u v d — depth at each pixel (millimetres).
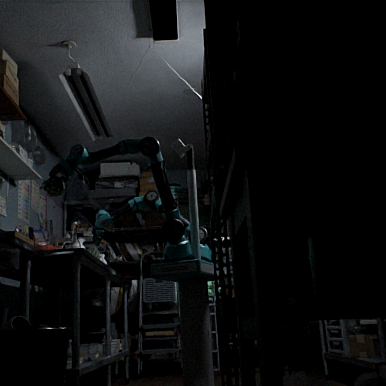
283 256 1770
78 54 3455
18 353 1335
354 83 1873
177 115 4535
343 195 1523
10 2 2879
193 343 2574
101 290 4750
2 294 3568
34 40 3264
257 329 1133
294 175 1167
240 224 1453
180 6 2993
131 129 4799
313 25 1792
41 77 3739
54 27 3136
